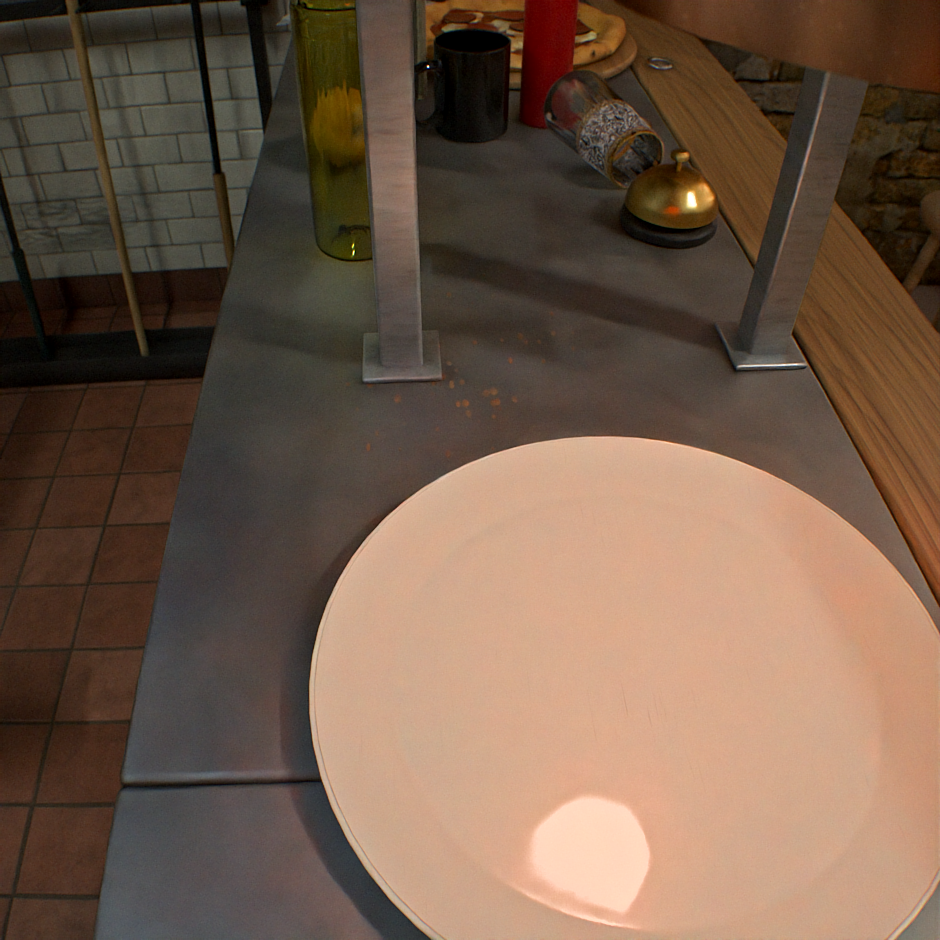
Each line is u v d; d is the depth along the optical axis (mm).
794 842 357
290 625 447
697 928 332
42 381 2054
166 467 1869
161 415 1991
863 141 2099
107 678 1489
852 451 543
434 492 491
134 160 2009
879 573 450
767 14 158
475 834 362
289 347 617
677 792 375
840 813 366
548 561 469
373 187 494
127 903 343
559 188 794
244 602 457
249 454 538
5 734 1402
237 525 496
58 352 2108
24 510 1773
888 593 442
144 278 2255
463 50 863
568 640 433
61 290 2259
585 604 449
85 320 2267
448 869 347
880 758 384
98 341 2119
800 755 386
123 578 1650
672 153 696
